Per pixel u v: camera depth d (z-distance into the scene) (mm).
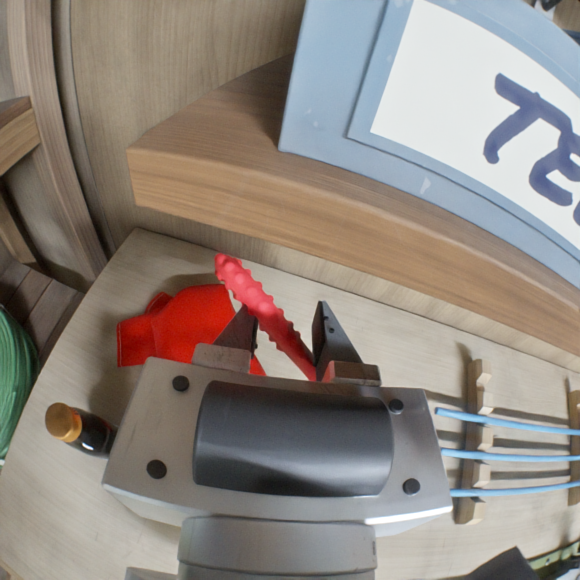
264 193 64
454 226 63
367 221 63
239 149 66
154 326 364
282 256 456
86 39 213
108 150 362
